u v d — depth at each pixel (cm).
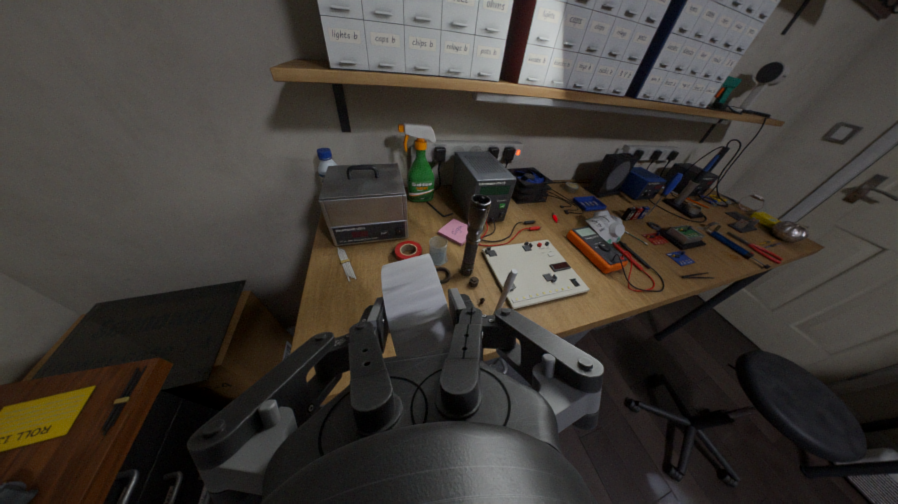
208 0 38.7
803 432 58.5
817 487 89.3
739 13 50.4
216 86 47.0
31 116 40.5
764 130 113.2
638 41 49.1
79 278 64.8
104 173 50.4
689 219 82.6
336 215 47.2
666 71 56.0
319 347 10.1
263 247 77.3
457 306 13.7
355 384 6.9
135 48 39.6
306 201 70.9
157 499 39.6
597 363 8.1
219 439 5.9
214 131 52.1
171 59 42.1
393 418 6.5
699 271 60.5
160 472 41.1
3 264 55.6
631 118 84.4
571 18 42.8
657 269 59.3
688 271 60.0
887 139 90.3
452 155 70.9
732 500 85.2
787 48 81.5
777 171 124.4
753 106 98.4
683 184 97.7
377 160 68.8
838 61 93.9
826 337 113.9
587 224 71.9
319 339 10.6
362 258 51.5
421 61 41.2
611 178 83.6
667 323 148.8
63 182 48.9
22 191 47.4
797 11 71.8
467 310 12.6
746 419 108.4
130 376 38.2
